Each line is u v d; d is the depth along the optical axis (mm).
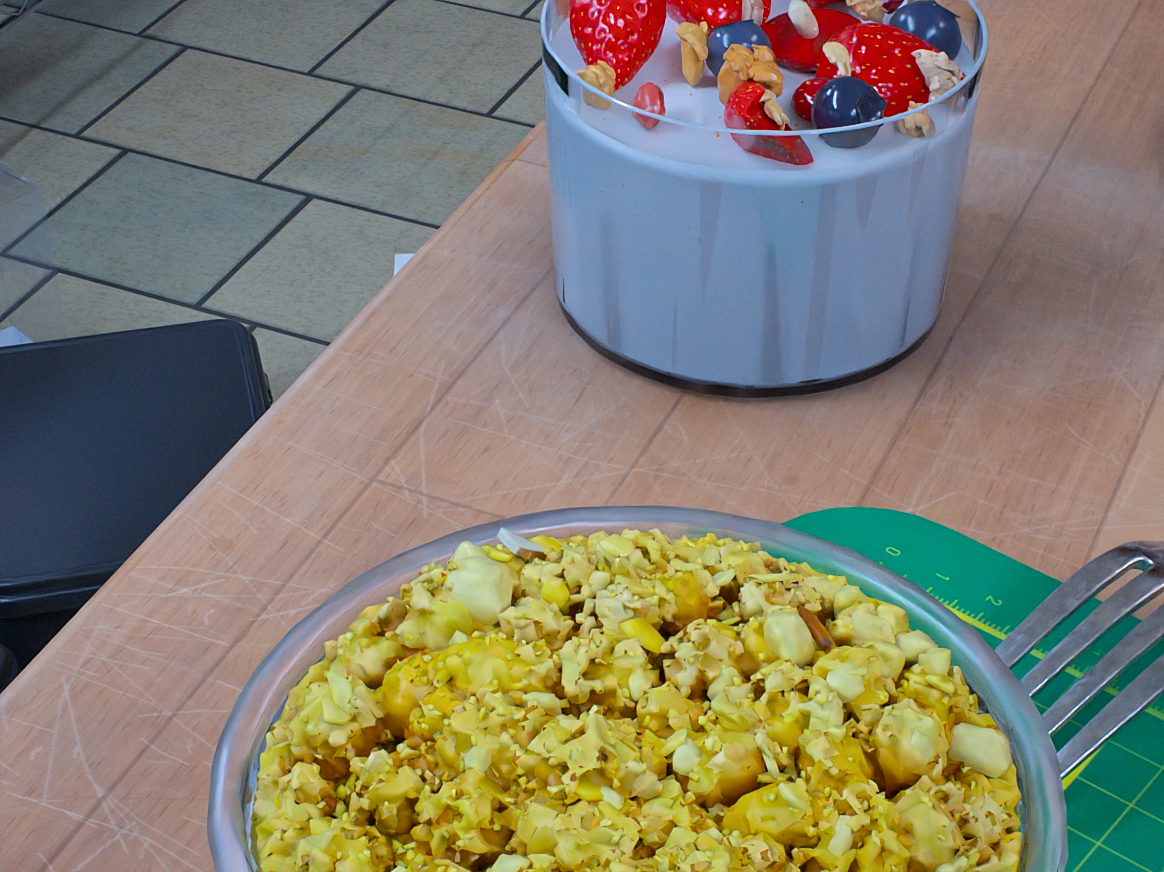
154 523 1562
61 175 2133
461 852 228
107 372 1703
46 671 365
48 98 2250
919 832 230
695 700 245
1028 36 542
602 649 243
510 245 466
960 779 243
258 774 245
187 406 1670
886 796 240
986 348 438
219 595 379
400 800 232
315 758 243
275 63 2312
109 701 359
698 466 408
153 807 341
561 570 258
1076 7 554
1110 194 484
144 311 1952
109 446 1631
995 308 449
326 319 1944
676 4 429
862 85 394
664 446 413
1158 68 529
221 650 369
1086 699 337
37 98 2250
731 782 233
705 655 244
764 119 390
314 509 398
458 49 2337
